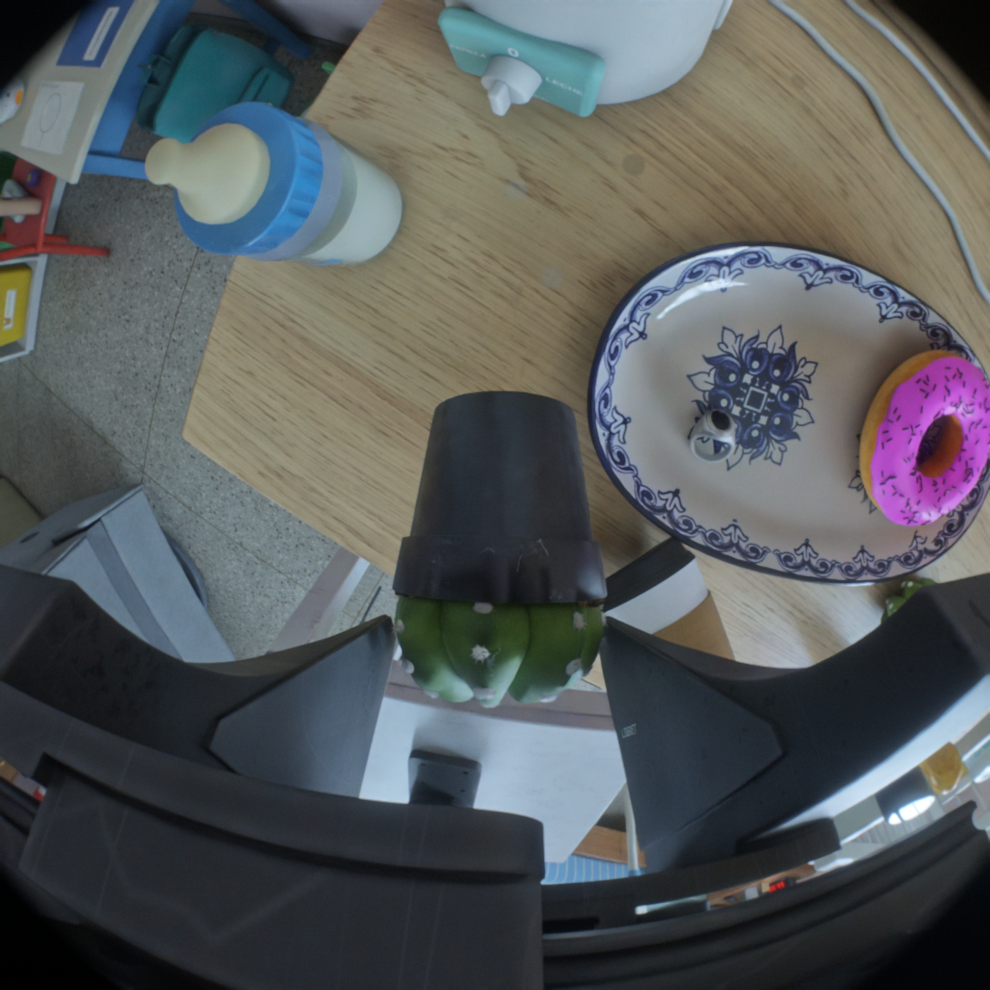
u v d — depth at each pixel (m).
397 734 0.361
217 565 1.507
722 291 0.182
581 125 0.167
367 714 0.107
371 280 0.211
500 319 0.213
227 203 0.099
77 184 0.925
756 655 0.284
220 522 1.415
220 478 1.337
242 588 1.536
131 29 0.330
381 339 0.223
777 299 0.180
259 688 0.059
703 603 0.201
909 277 0.166
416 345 0.223
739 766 0.051
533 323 0.212
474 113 0.170
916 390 0.155
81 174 0.909
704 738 0.063
